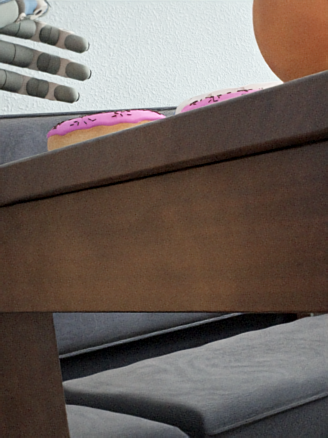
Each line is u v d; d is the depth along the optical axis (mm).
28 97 1745
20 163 618
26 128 1610
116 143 523
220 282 497
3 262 704
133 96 1899
